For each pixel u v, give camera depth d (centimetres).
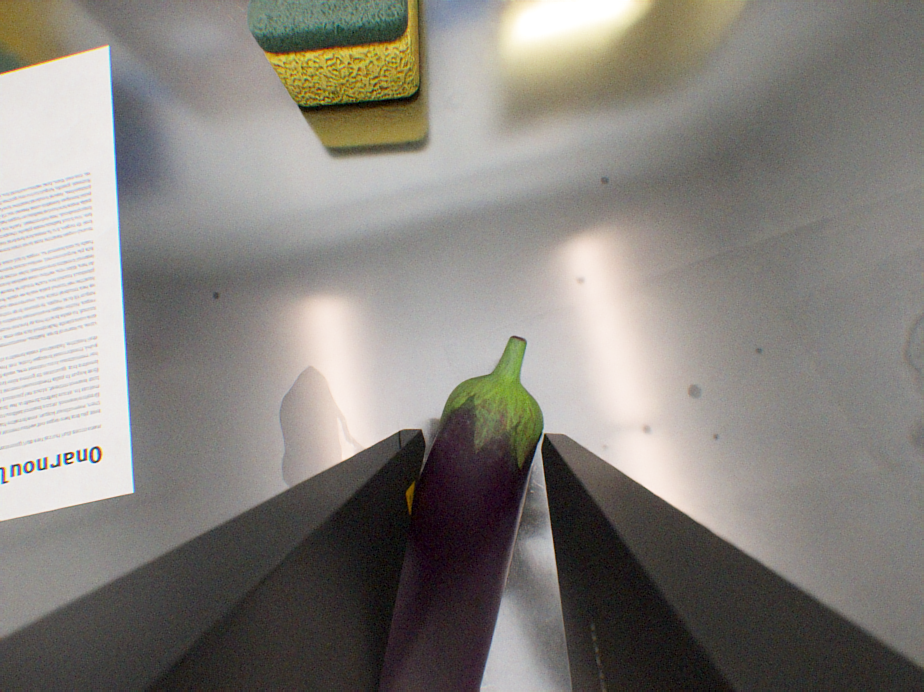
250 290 13.7
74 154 15.2
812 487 11.4
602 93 14.0
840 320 12.1
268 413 12.9
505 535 8.2
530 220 13.4
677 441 11.9
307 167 14.4
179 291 13.9
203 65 15.5
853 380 11.8
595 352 12.5
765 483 11.5
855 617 10.8
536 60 14.4
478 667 8.2
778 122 13.4
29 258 14.6
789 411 11.8
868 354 11.9
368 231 13.8
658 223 13.1
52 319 14.1
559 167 13.7
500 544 8.2
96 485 12.9
